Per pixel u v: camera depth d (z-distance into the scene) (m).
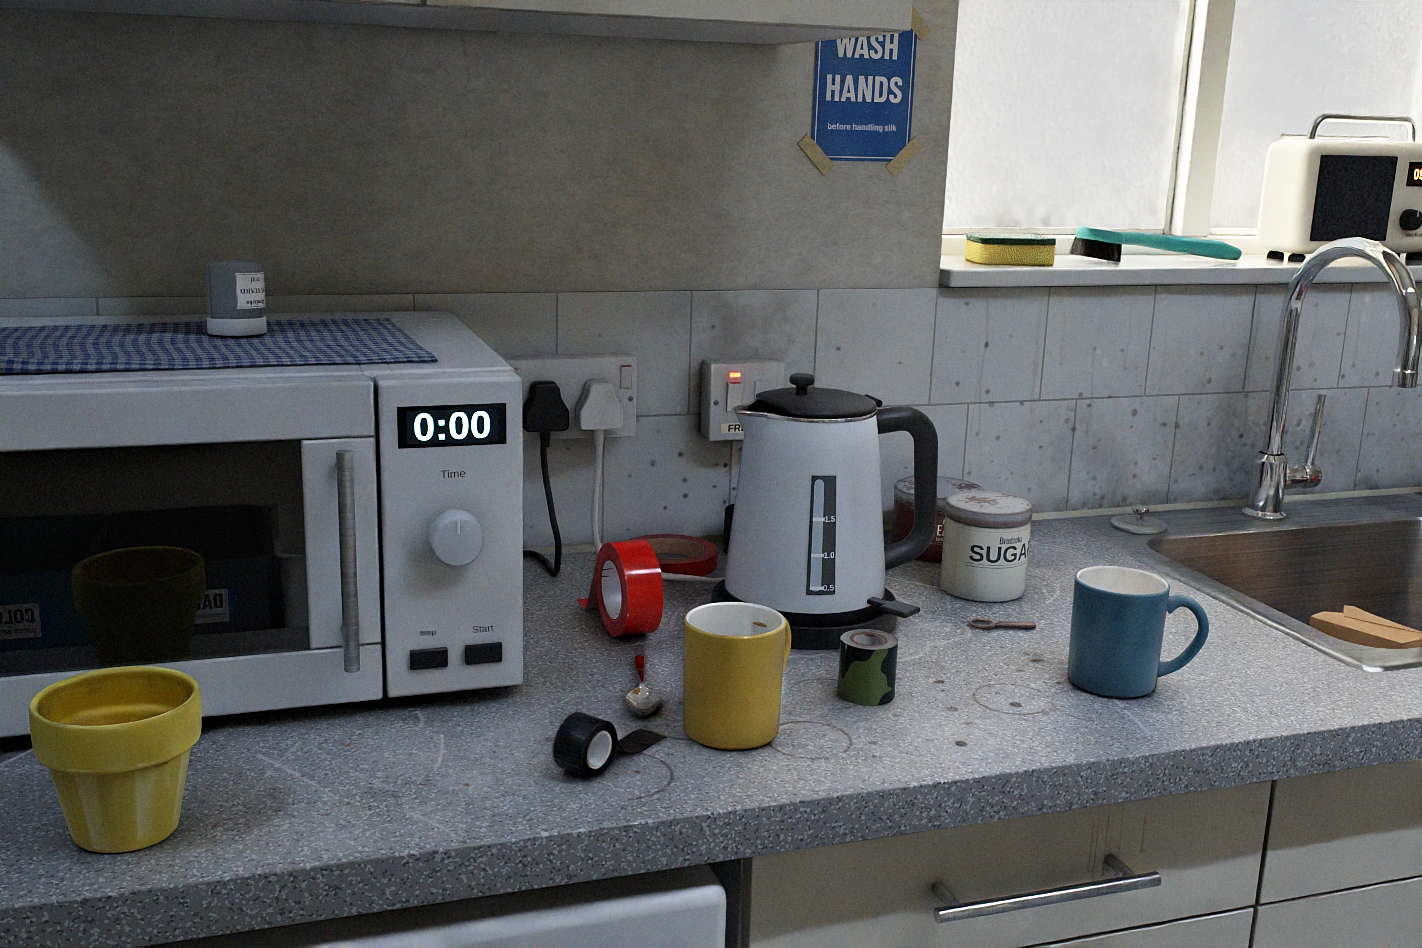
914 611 1.286
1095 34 1.796
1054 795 1.079
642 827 0.970
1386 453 1.903
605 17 1.152
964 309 1.644
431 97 1.403
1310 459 1.775
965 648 1.307
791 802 1.004
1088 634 1.200
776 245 1.558
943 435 1.676
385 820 0.961
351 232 1.411
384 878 0.918
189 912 0.881
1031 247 1.670
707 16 1.158
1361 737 1.168
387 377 1.073
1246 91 1.888
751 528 1.305
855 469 1.283
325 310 1.413
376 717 1.122
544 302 1.483
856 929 1.100
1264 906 1.237
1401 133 1.986
